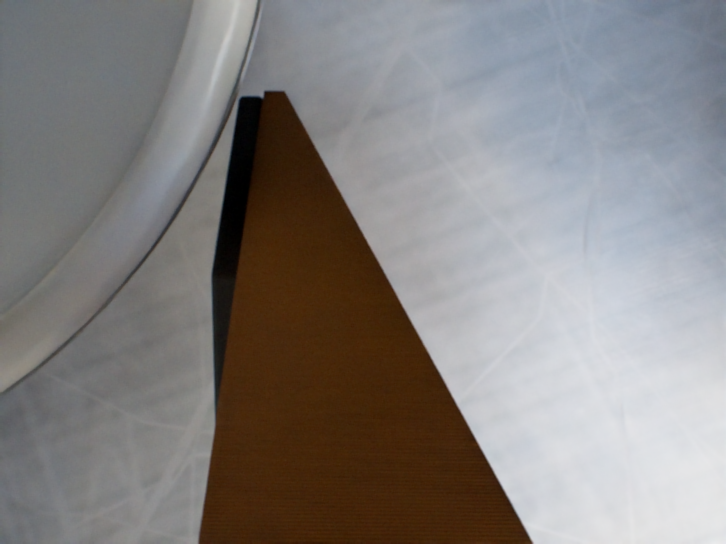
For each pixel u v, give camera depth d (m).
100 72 0.189
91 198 0.175
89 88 0.189
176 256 0.206
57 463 0.209
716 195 0.204
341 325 0.131
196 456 0.208
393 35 0.204
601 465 0.207
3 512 0.210
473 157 0.205
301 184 0.153
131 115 0.180
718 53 0.203
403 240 0.206
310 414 0.120
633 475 0.208
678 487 0.208
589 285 0.206
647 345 0.206
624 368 0.206
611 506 0.208
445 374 0.207
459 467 0.115
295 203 0.149
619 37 0.203
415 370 0.126
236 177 0.157
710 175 0.204
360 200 0.205
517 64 0.204
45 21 0.195
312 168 0.156
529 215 0.205
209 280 0.207
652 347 0.206
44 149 0.189
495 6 0.203
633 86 0.203
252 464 0.115
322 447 0.117
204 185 0.206
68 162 0.185
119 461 0.209
